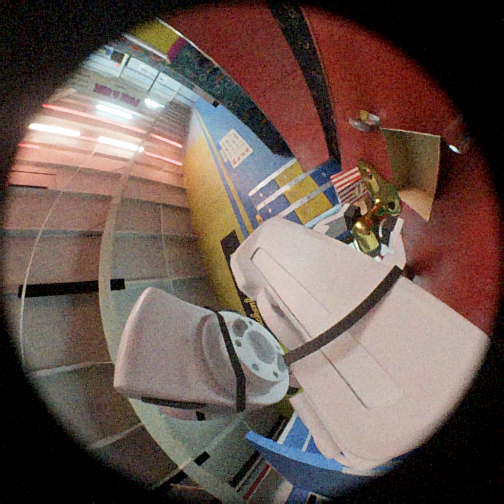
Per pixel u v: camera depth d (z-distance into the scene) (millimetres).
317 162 791
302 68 350
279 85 235
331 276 63
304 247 89
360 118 119
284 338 53
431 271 118
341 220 91
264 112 367
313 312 61
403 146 74
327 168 1515
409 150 69
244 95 1043
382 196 61
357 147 214
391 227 51
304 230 98
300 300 71
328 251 73
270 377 56
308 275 75
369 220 67
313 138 559
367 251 73
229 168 3422
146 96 502
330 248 72
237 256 132
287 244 103
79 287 969
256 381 52
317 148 647
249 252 133
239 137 3204
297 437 729
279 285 89
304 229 99
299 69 155
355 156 258
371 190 70
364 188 259
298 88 246
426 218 87
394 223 50
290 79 205
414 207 111
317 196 1670
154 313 51
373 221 66
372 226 65
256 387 52
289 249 98
